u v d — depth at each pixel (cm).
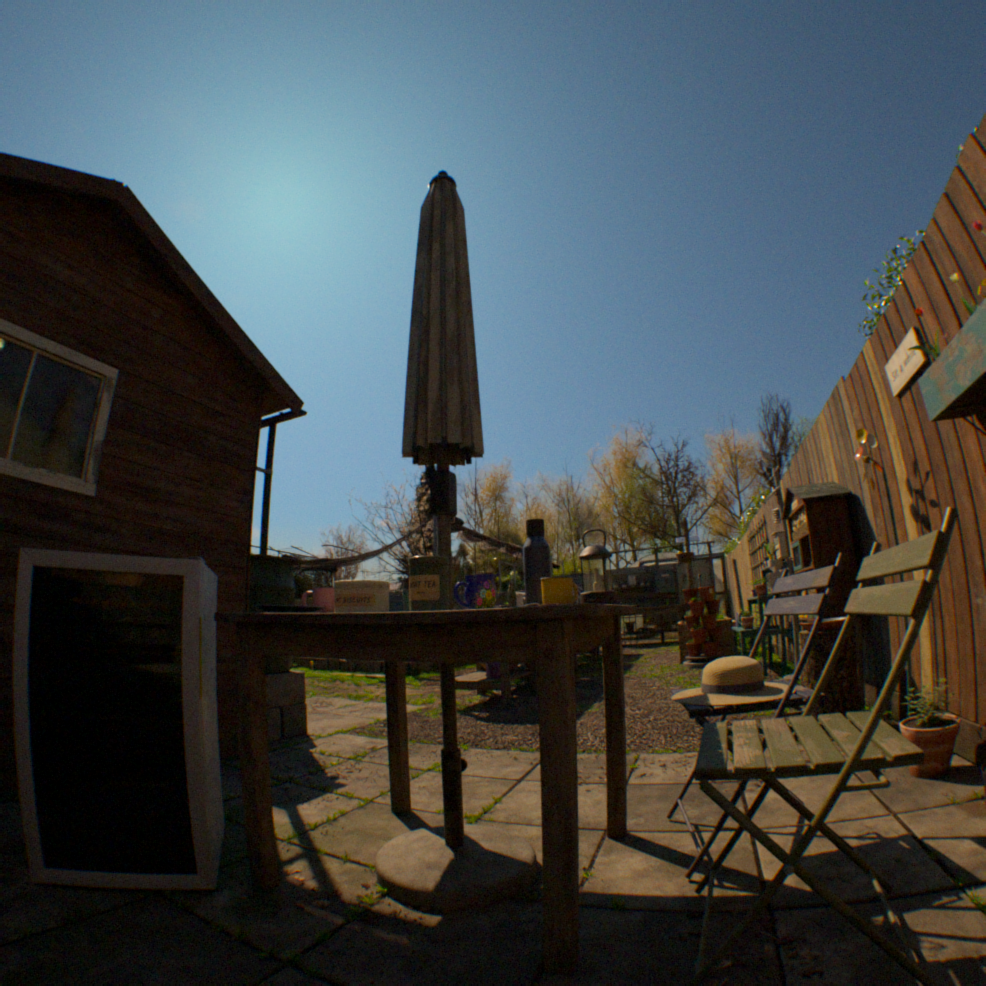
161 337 210.0
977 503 118.3
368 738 273.1
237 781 178.4
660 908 86.3
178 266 203.3
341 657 101.2
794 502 278.0
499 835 125.1
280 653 108.2
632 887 97.6
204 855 91.8
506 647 87.6
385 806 163.3
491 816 150.9
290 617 102.4
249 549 252.8
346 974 67.2
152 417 204.1
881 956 50.6
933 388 115.1
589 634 108.9
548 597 120.9
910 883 67.6
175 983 55.4
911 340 144.3
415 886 97.2
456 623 92.5
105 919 68.2
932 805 96.9
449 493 136.0
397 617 91.8
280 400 285.5
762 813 126.6
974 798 91.0
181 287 219.3
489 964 72.1
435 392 136.5
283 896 94.2
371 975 67.6
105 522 177.2
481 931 84.1
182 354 222.1
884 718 195.6
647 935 76.8
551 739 79.2
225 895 90.1
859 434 187.6
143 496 196.8
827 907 70.5
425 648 93.9
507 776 198.9
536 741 262.5
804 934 64.3
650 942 74.2
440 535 134.8
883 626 207.7
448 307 145.5
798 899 76.7
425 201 163.3
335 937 79.5
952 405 107.7
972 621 123.7
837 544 240.7
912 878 69.0
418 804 165.9
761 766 62.0
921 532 162.1
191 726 99.3
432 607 99.8
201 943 69.3
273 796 165.5
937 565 52.1
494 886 97.6
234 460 251.1
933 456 145.9
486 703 401.8
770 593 541.6
